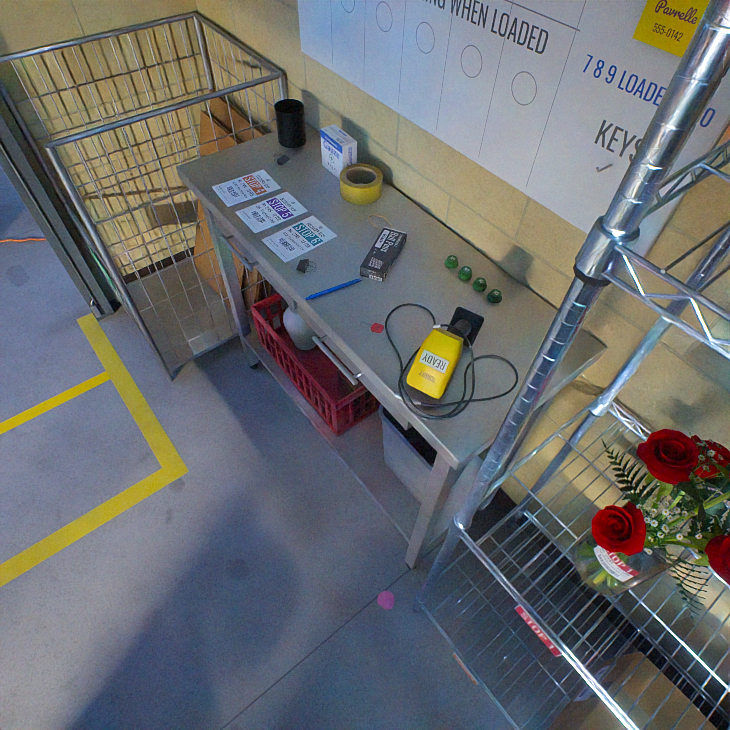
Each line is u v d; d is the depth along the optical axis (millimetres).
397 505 1493
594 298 411
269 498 1722
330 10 1143
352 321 1021
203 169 1328
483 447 874
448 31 915
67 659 1424
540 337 1008
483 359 971
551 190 907
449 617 1514
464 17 874
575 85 777
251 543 1630
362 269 1084
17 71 1517
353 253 1145
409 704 1381
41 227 1776
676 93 283
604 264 374
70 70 1599
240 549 1618
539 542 1627
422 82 1027
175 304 2156
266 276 1298
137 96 1771
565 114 814
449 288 1085
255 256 1167
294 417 1917
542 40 783
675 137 298
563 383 950
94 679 1397
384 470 1559
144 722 1342
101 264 1733
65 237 1852
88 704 1363
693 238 767
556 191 899
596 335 1014
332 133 1261
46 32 1500
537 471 1436
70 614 1493
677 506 686
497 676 1426
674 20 623
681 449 581
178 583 1552
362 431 1639
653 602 1303
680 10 613
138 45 1671
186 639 1462
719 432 897
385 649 1459
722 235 696
